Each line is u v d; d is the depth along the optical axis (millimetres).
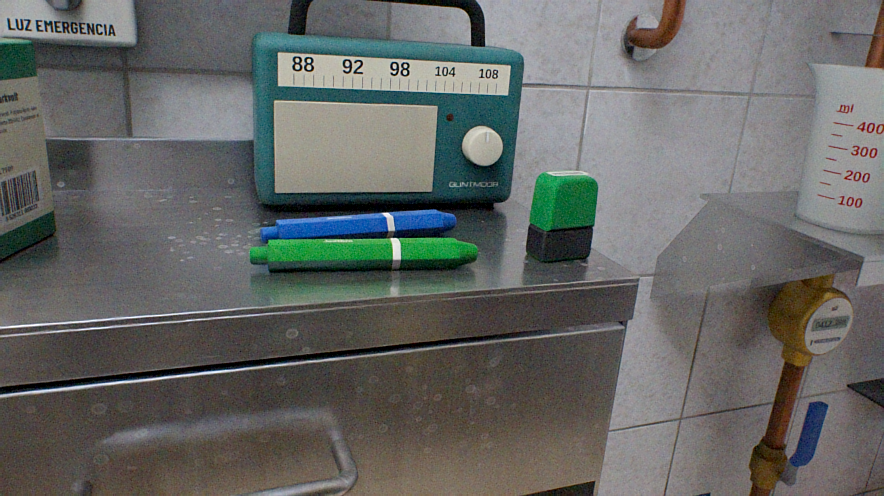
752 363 870
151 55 509
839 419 979
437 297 378
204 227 453
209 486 363
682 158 720
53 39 453
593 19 629
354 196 506
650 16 643
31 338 308
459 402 405
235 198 524
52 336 311
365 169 501
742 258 637
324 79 471
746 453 928
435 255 404
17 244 384
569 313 415
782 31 712
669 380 826
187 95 527
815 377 927
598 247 720
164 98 522
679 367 825
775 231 599
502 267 423
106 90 506
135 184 524
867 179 547
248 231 452
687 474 898
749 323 843
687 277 709
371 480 401
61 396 319
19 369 310
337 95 478
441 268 412
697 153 725
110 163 512
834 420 976
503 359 406
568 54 632
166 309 331
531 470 445
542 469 448
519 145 645
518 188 661
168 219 463
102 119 511
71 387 321
